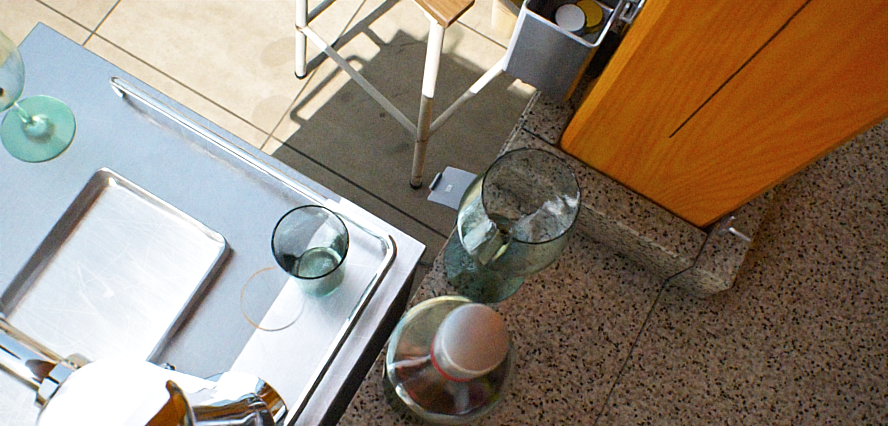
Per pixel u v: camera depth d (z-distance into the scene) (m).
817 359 0.675
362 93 1.711
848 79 0.400
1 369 0.452
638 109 0.531
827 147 0.458
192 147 0.801
